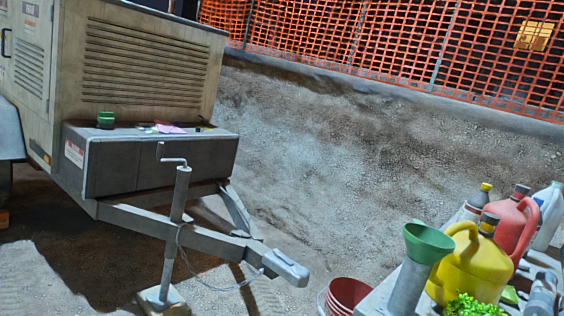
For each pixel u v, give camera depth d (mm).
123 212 1615
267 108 3349
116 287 1817
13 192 2465
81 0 1595
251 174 3232
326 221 2775
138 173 1758
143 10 1812
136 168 1737
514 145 2198
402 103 2609
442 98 2446
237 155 3377
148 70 1966
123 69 1846
